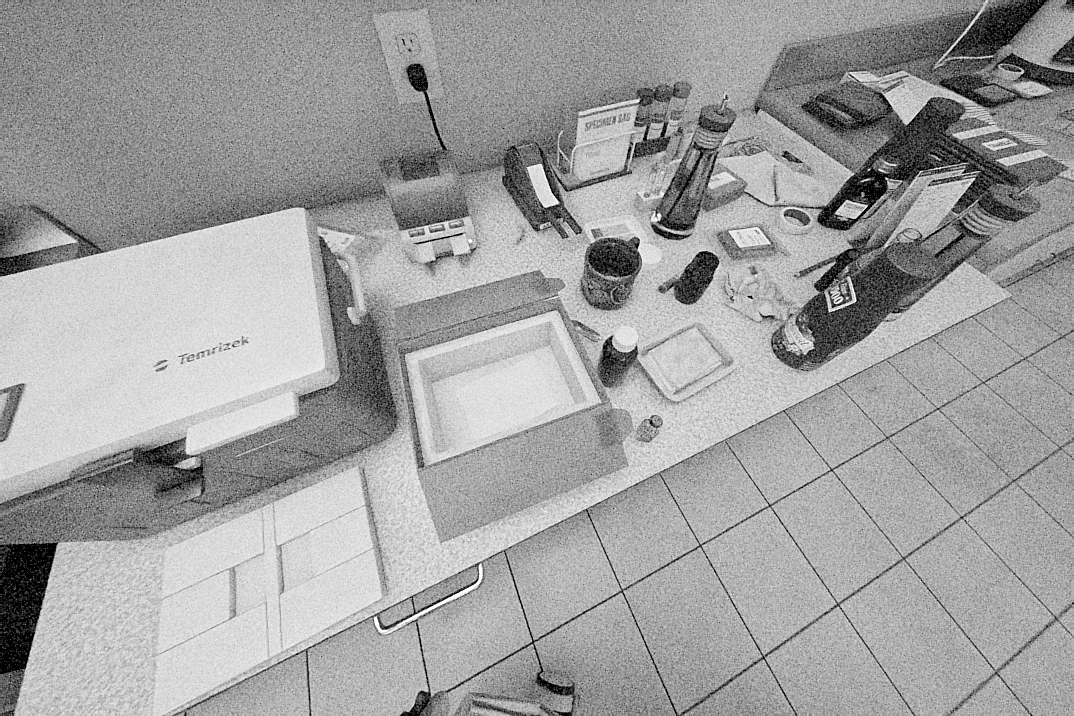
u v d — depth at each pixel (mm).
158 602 372
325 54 541
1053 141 840
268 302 326
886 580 1112
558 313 476
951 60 1081
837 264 573
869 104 830
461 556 400
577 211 723
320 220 691
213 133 561
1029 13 1124
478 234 680
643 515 1193
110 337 303
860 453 1324
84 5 420
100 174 546
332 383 316
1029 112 915
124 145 531
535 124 767
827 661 1005
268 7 480
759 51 849
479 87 664
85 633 358
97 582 380
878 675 992
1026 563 1145
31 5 406
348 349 363
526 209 690
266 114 569
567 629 1029
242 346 301
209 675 331
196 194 617
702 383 490
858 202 656
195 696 323
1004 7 1056
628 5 656
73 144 508
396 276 619
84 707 330
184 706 332
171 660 336
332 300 379
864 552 1151
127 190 574
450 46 596
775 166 800
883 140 824
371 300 590
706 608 1063
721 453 1310
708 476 1265
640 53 736
